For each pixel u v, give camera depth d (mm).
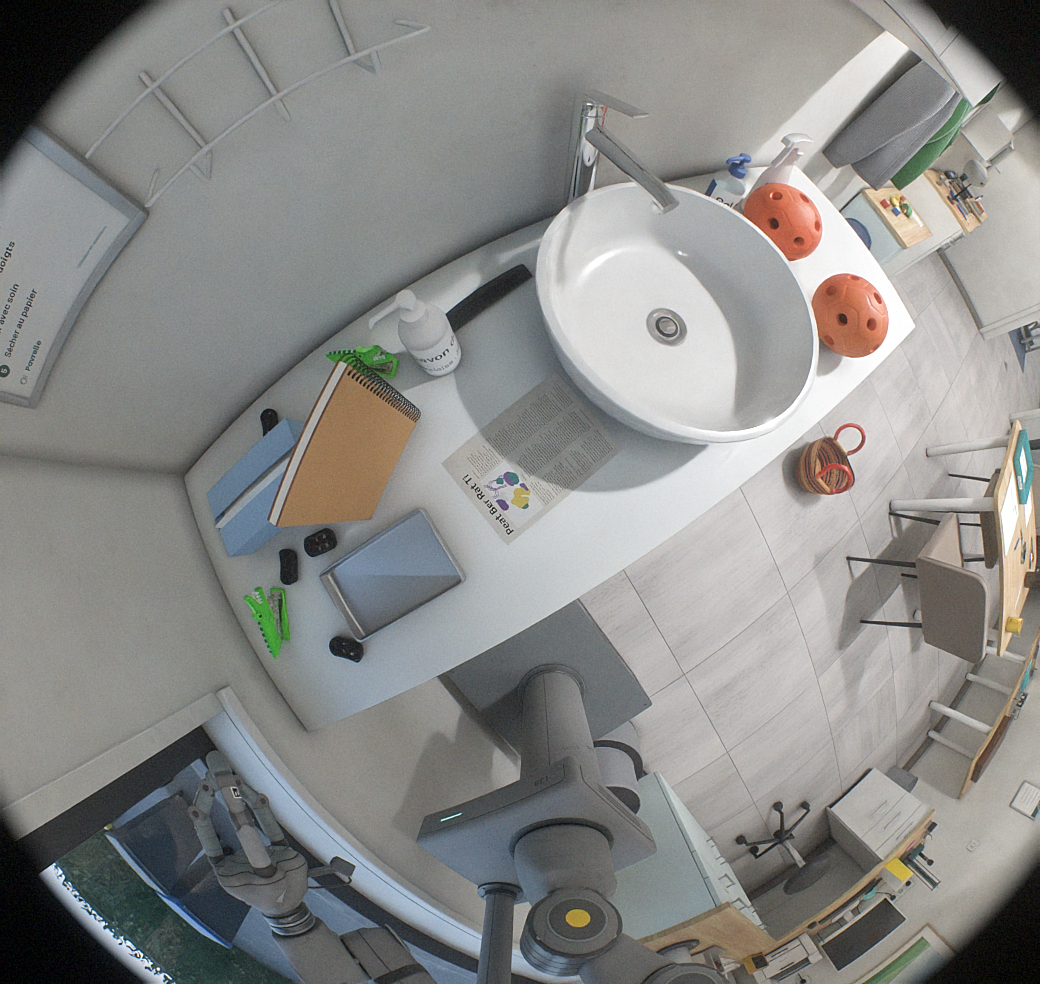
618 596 1307
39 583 124
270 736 402
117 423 279
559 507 498
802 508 1324
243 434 499
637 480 500
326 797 407
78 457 235
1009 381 1400
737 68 228
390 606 488
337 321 495
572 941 180
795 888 708
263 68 82
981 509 712
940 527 887
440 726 905
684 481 500
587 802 397
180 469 485
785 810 1261
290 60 92
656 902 564
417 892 350
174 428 398
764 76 238
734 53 195
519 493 498
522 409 502
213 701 341
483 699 995
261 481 456
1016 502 586
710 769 1278
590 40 182
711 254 463
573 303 477
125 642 240
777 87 263
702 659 1300
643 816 979
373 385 342
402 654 489
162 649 301
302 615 489
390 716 743
